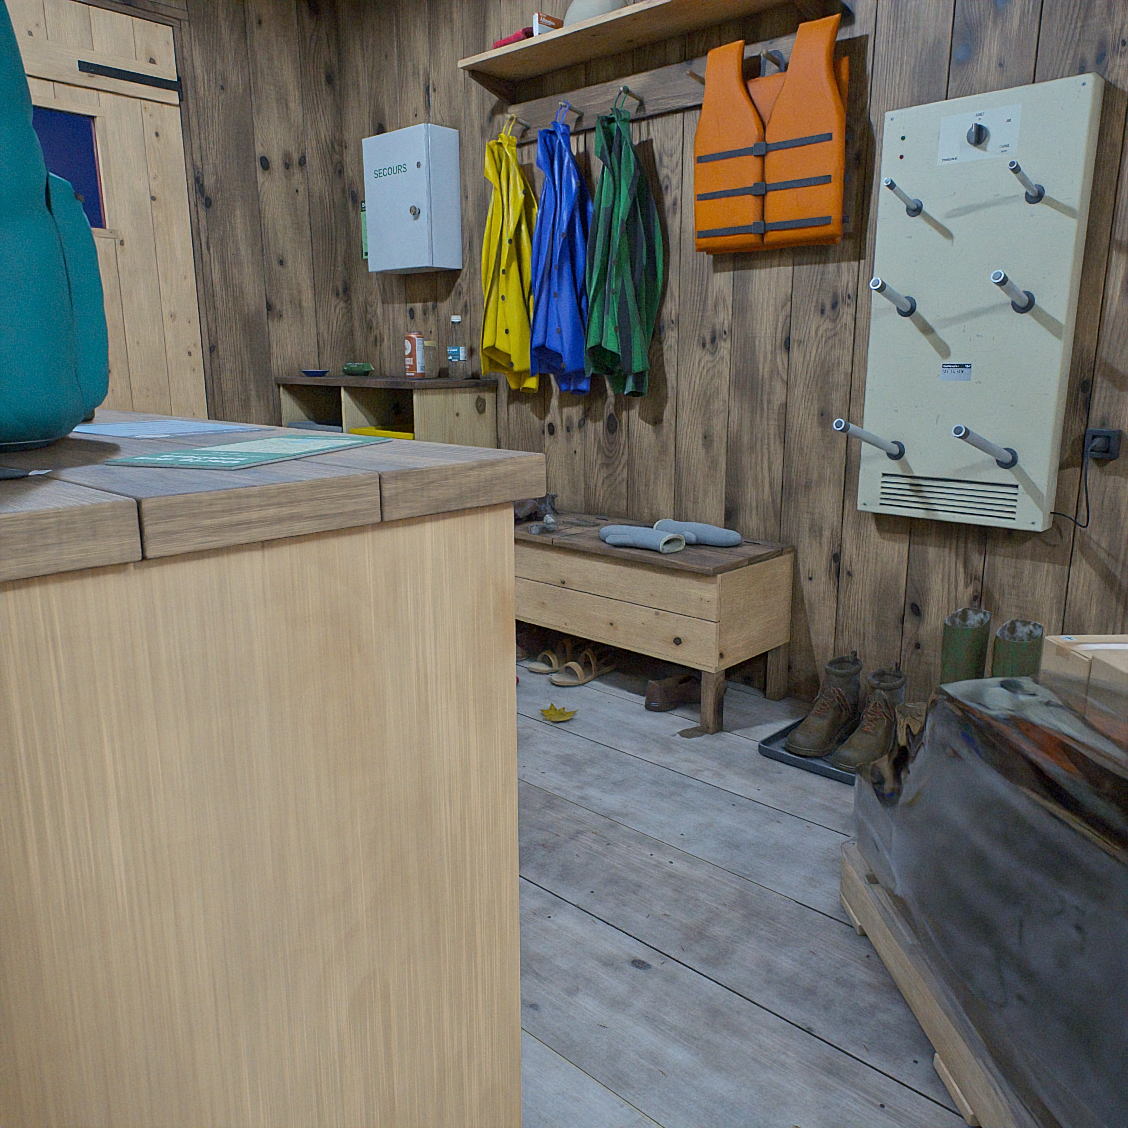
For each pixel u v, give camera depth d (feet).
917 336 7.269
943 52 7.059
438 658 2.294
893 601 8.006
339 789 2.134
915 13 7.152
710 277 8.740
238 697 1.914
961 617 7.352
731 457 8.892
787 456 8.482
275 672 1.968
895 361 7.417
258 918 2.028
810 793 6.957
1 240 2.260
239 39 11.078
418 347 10.445
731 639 8.001
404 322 11.935
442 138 10.561
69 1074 1.777
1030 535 7.171
